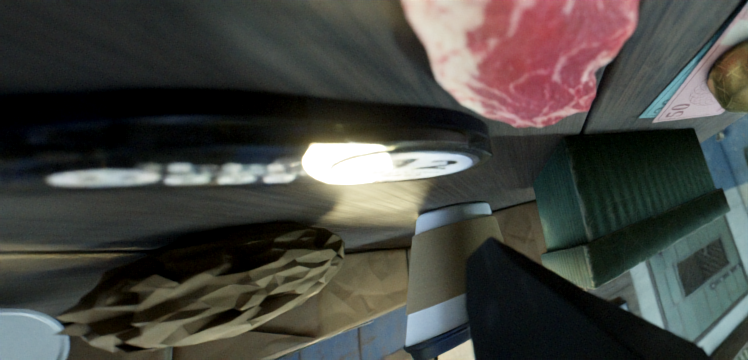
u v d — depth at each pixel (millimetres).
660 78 111
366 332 904
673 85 121
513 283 66
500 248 72
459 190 162
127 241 88
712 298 1807
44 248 77
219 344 160
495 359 60
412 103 73
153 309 86
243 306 99
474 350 62
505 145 122
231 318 99
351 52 52
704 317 1716
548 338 60
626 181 153
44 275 91
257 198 91
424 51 58
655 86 117
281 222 117
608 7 54
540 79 69
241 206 92
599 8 53
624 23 60
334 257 128
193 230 97
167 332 89
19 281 89
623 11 56
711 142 2430
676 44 91
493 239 75
